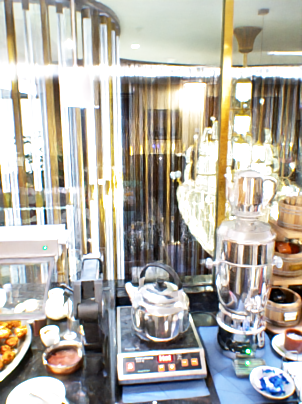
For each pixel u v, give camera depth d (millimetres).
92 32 2085
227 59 1656
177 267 5081
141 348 1335
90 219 2227
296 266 1593
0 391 1192
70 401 1106
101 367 1279
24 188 1929
